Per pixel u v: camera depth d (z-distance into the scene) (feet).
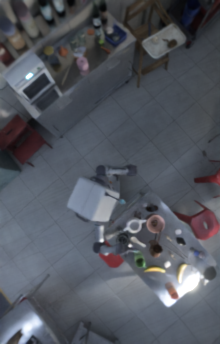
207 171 8.192
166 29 6.136
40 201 8.395
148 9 7.039
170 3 7.710
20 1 4.064
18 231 8.356
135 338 7.880
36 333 5.674
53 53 5.844
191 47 8.550
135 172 5.152
